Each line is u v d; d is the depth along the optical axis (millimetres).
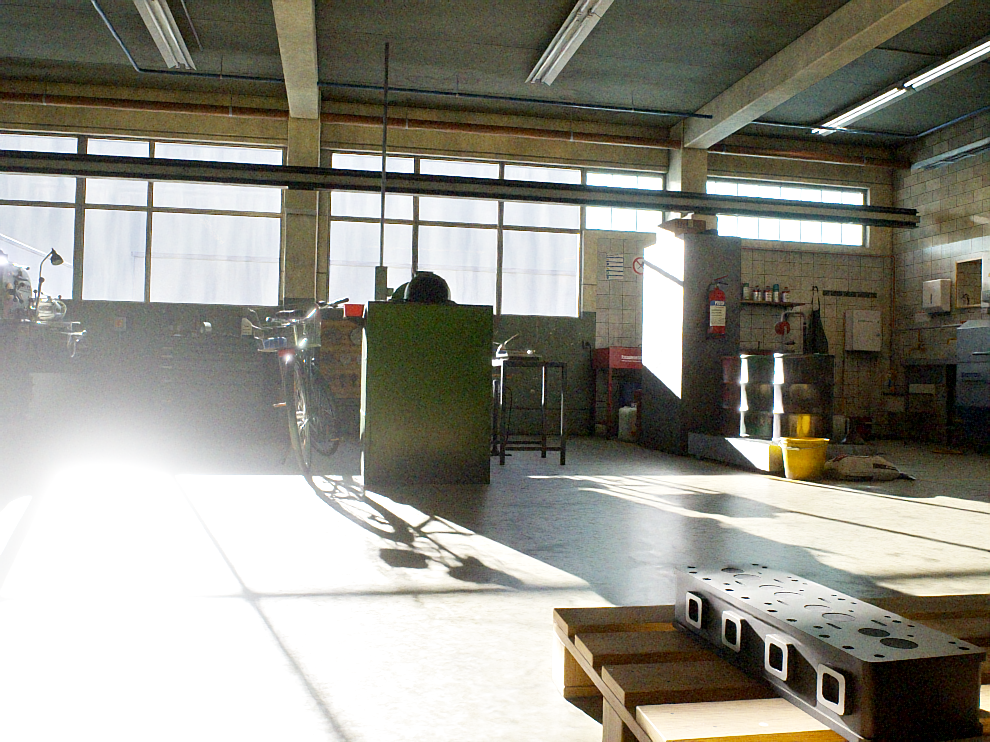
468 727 1442
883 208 9230
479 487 4640
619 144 8935
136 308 8302
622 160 9257
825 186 9812
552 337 9101
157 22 6534
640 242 9291
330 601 2231
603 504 4099
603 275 9210
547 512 3818
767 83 7242
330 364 8641
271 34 6954
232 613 2092
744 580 1470
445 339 4747
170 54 7246
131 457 5775
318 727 1425
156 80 8091
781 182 9702
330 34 6940
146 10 6332
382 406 4680
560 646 1614
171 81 8117
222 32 6920
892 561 2871
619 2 6235
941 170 9065
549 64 7400
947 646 1104
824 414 5634
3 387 5434
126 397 8282
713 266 6938
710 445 6377
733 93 7875
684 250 6891
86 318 8212
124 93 8282
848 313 9710
